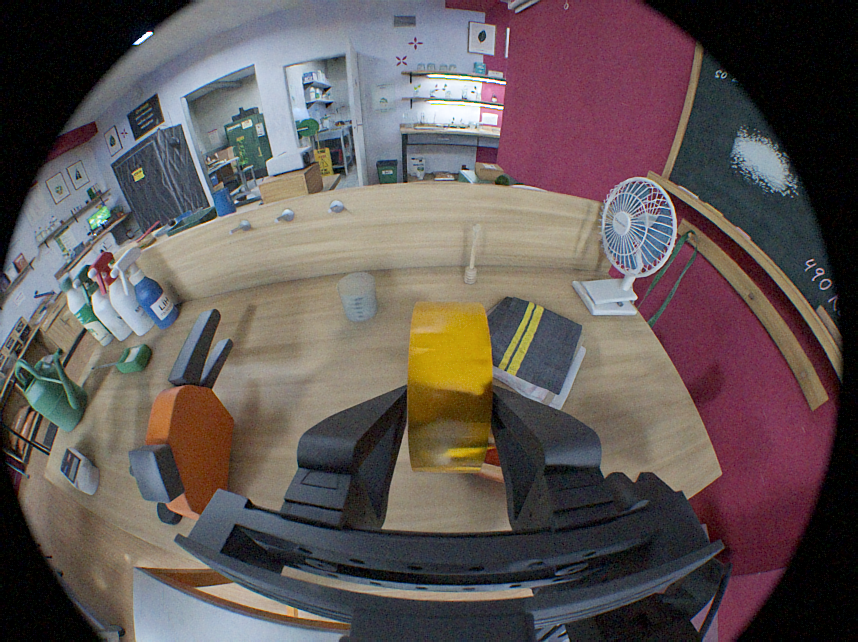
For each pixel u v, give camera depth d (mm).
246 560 55
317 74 2536
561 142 874
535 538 50
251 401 307
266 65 1535
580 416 290
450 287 437
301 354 353
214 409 248
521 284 446
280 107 2073
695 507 414
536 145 1084
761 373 263
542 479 65
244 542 56
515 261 473
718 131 193
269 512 63
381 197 357
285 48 1414
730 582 156
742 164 177
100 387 307
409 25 1410
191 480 181
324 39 1438
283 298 431
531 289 438
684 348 518
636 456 250
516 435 89
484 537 56
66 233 1269
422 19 1346
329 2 1004
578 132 737
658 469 235
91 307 314
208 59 1145
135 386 314
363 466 107
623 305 405
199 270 399
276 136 2390
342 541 54
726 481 330
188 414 201
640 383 315
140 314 369
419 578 62
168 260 359
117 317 354
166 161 1753
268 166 915
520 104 1074
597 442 64
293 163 934
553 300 421
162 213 2279
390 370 336
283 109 2107
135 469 135
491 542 51
